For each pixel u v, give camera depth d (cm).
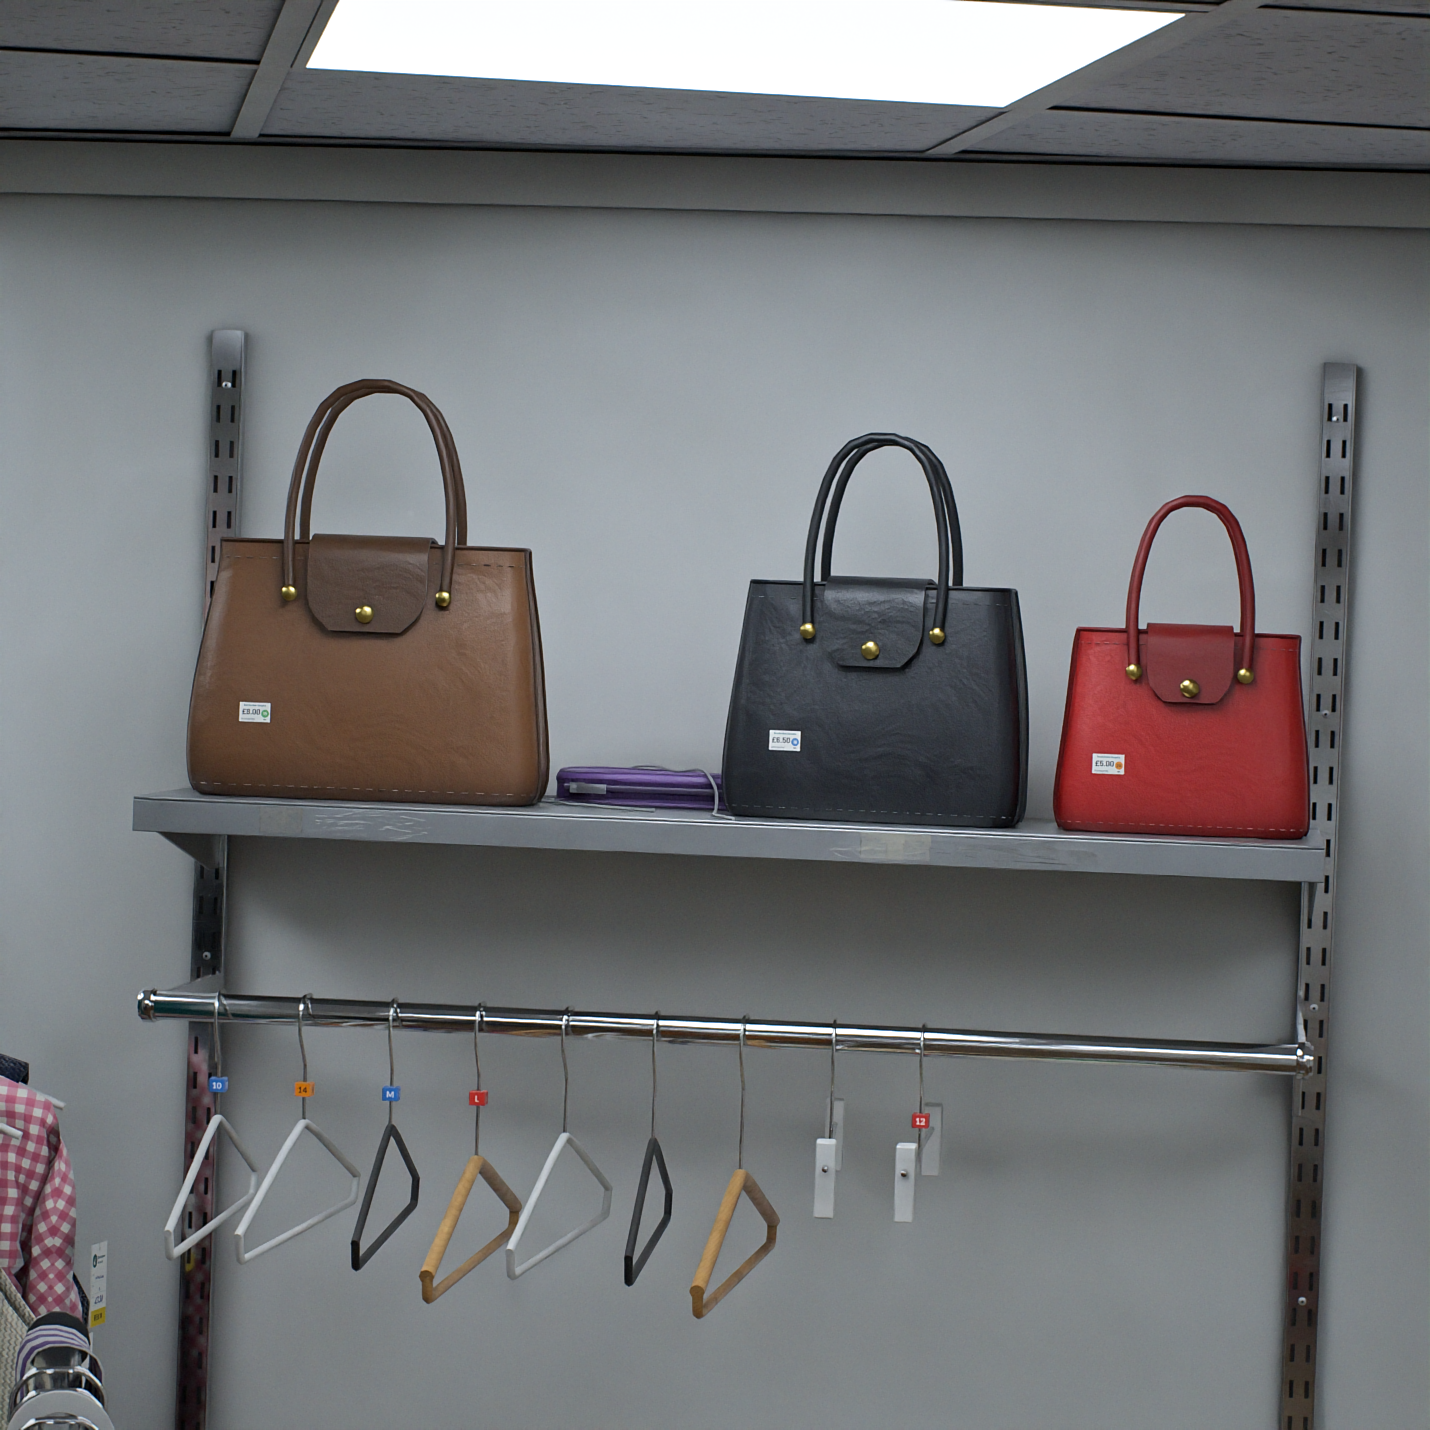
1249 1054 351.1
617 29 303.8
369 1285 388.2
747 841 353.0
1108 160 376.4
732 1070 383.8
